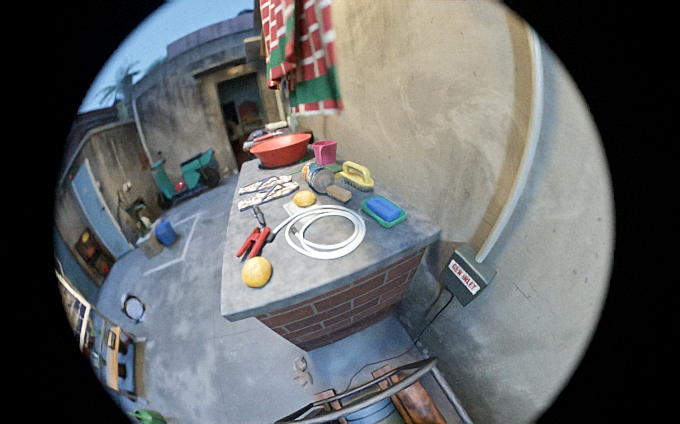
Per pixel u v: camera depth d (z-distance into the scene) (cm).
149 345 60.3
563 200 9.2
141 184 181.9
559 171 8.8
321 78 21.4
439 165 36.3
